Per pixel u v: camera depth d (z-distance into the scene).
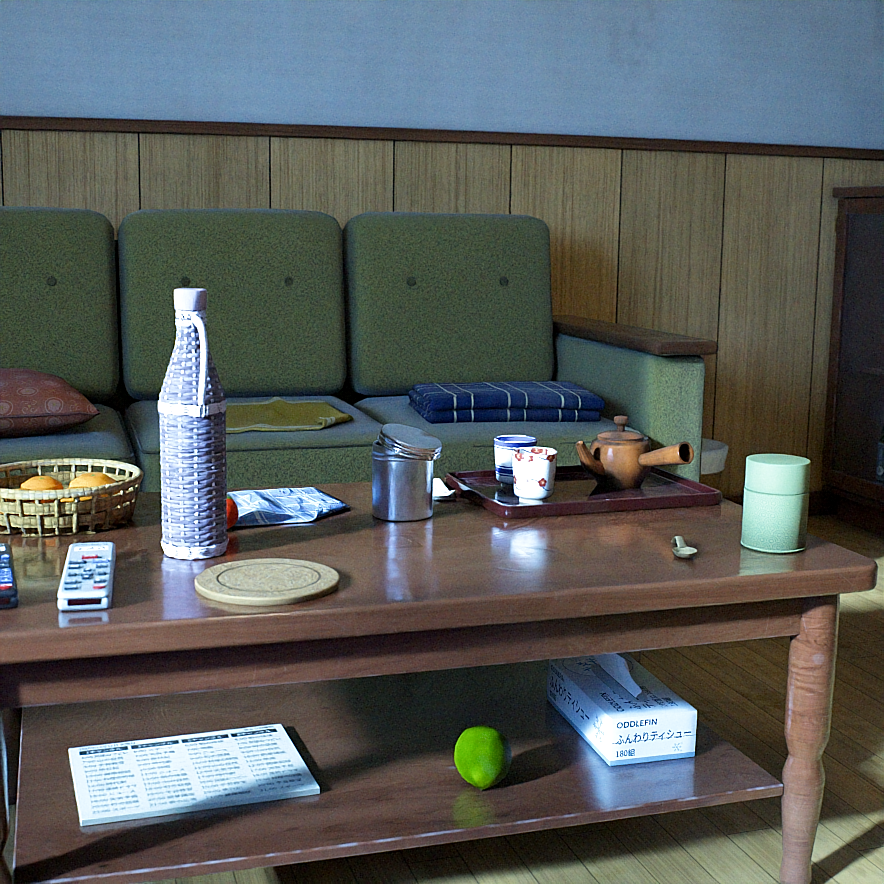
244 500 1.752
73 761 1.568
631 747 1.605
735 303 3.524
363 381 2.879
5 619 1.226
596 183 3.340
